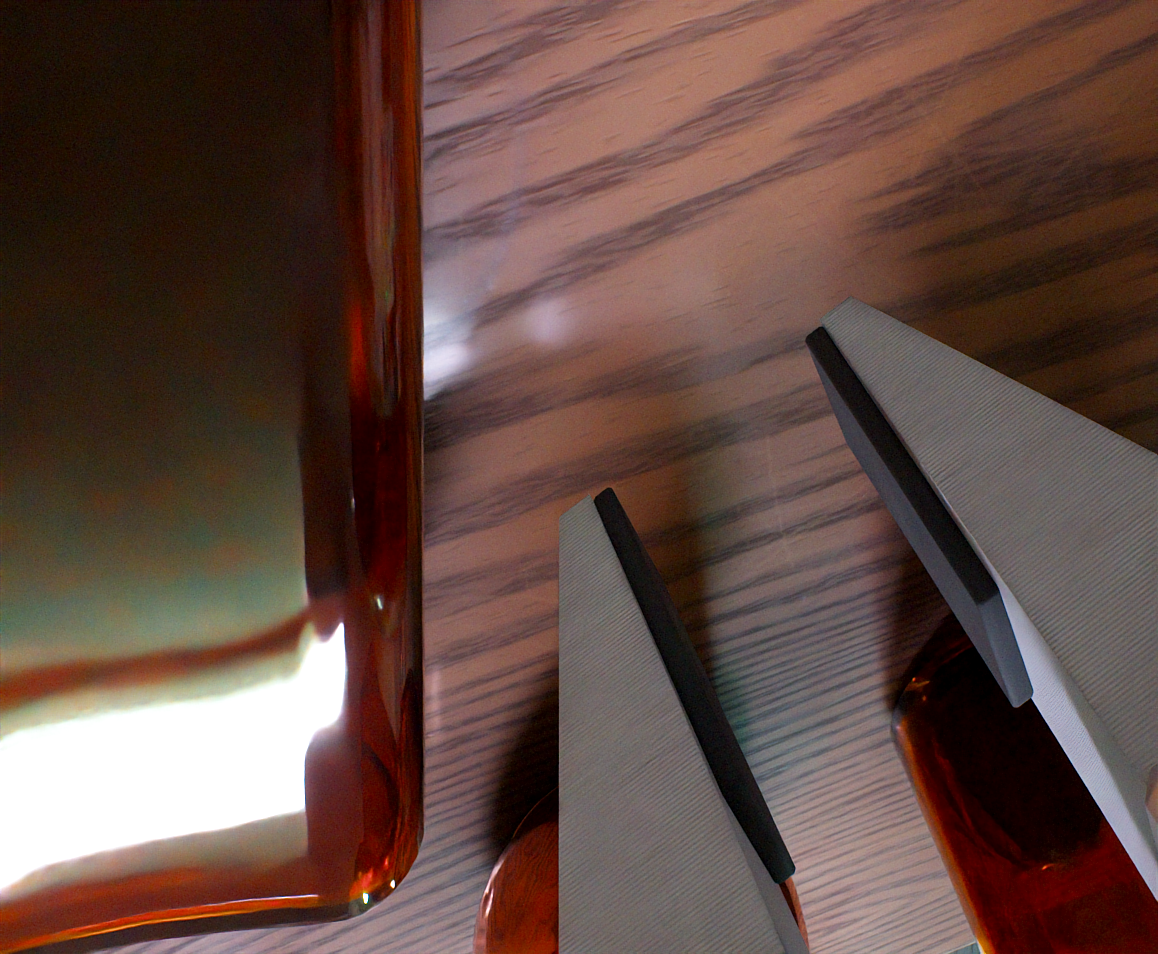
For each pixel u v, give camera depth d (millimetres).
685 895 109
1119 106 264
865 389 132
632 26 232
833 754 345
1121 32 256
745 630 315
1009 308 284
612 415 274
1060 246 279
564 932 112
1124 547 108
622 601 130
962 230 271
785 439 288
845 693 334
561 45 231
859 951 395
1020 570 111
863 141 255
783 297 269
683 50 237
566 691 127
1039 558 111
